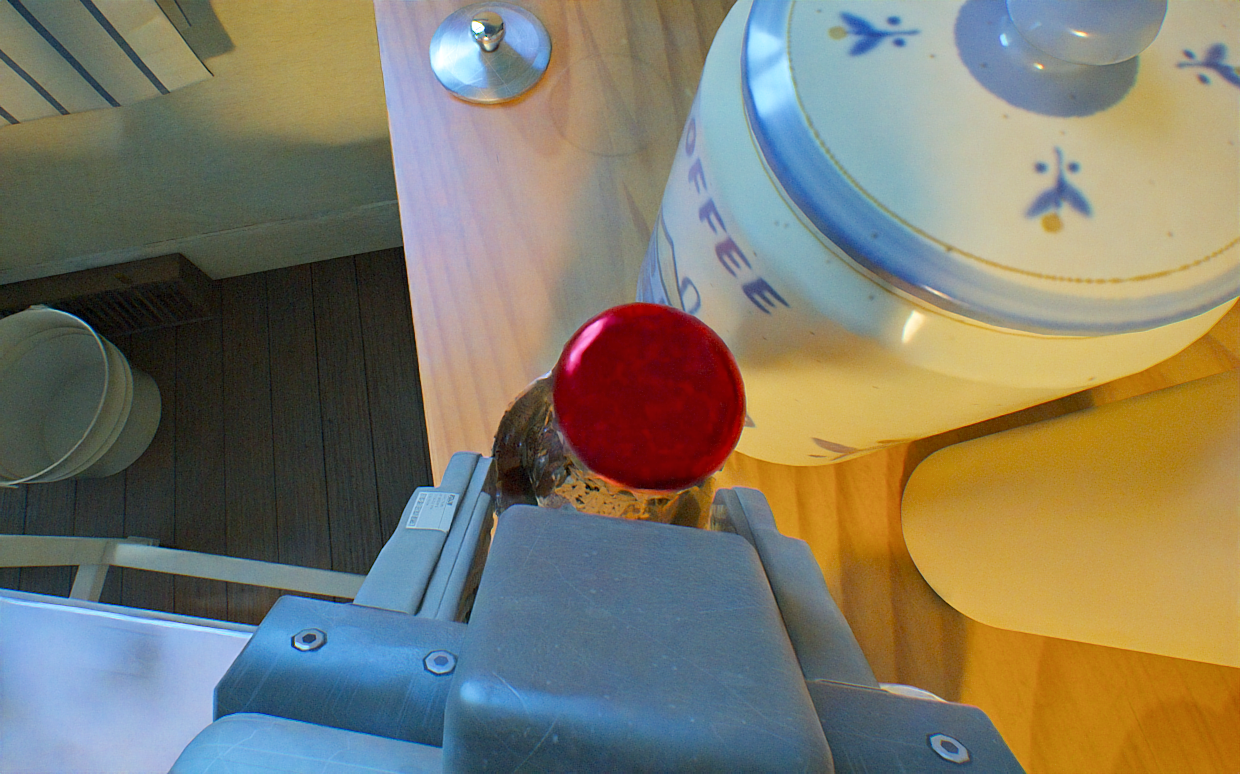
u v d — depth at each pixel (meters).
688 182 0.212
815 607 0.128
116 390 1.103
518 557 0.081
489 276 0.361
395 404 1.249
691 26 0.413
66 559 0.915
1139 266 0.145
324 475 1.210
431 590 0.126
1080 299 0.145
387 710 0.086
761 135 0.168
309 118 0.979
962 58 0.160
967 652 0.286
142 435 1.211
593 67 0.406
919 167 0.154
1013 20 0.149
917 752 0.086
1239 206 0.148
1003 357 0.158
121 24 0.658
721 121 0.187
